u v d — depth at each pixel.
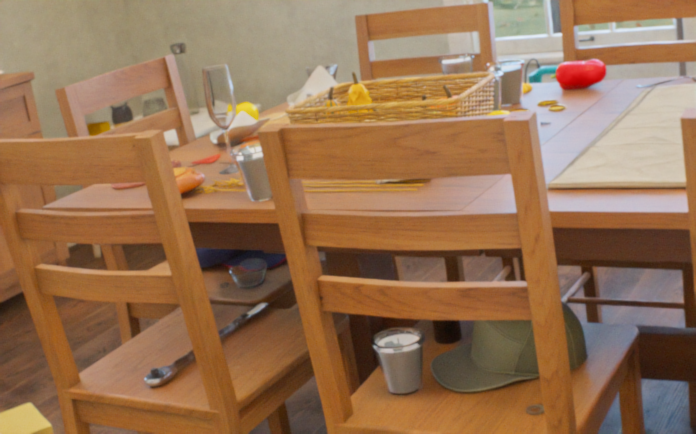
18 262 1.866
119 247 2.477
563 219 1.545
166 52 4.927
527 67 3.819
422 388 1.736
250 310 2.179
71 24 4.662
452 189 1.747
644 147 1.781
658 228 1.477
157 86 2.661
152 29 4.925
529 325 1.699
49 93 4.552
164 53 4.935
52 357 1.934
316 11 4.466
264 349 1.999
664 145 1.776
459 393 1.697
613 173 1.654
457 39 4.174
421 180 1.817
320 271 1.591
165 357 2.032
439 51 4.248
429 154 1.385
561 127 2.069
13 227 1.832
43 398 3.062
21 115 3.792
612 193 1.588
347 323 2.097
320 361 1.626
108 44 4.876
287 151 1.498
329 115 2.053
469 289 1.455
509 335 1.697
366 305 1.543
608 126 2.001
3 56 4.317
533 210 1.357
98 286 1.782
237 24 4.683
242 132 2.355
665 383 2.572
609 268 3.397
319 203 1.789
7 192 1.816
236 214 1.843
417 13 2.903
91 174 1.674
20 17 4.395
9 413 2.869
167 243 1.665
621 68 3.888
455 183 1.781
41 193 3.883
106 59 4.866
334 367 1.629
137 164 1.632
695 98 2.091
